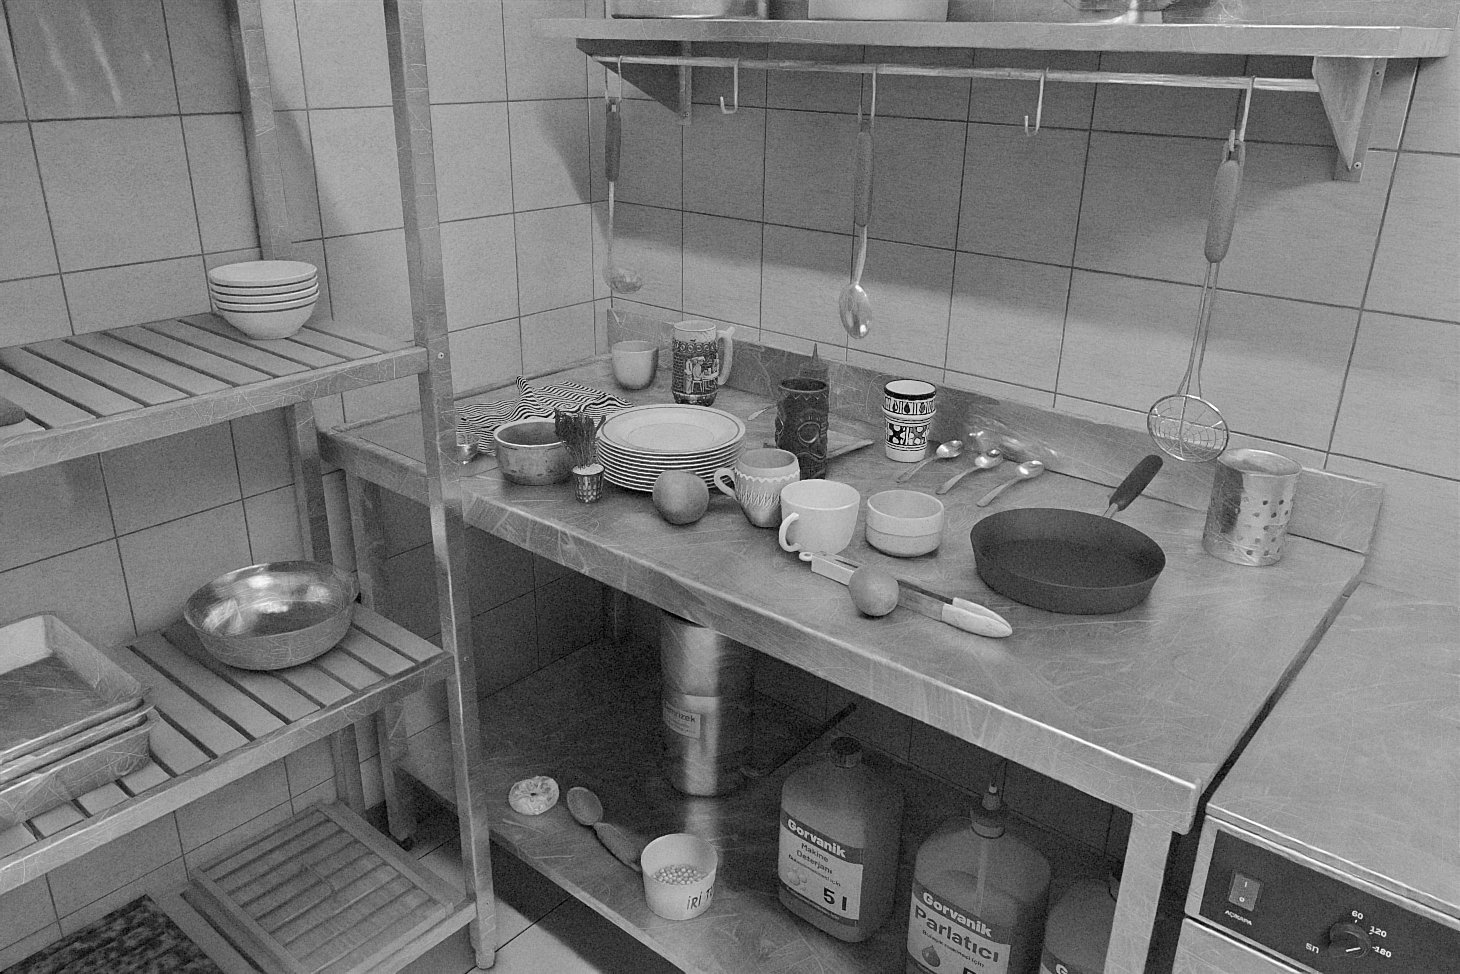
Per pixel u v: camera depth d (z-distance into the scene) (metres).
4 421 1.188
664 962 1.964
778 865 1.776
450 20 1.895
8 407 1.204
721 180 2.080
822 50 1.864
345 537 1.996
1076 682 1.199
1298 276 1.494
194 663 1.655
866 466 1.789
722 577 1.416
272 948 1.742
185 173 1.624
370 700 1.593
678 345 2.004
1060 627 1.311
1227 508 1.464
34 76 1.447
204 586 1.693
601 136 2.221
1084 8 1.383
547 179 2.144
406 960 1.783
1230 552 1.476
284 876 1.894
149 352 1.484
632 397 2.105
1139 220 1.608
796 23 1.535
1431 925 0.939
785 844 1.737
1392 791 1.065
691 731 1.976
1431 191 1.371
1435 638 1.342
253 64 1.614
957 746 2.097
